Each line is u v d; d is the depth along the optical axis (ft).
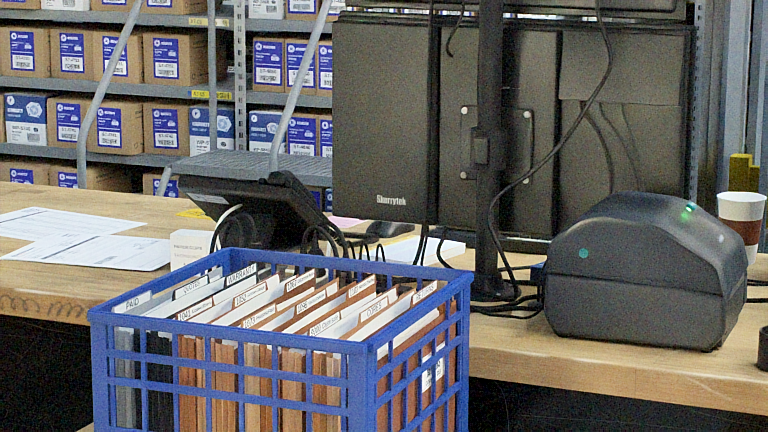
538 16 15.599
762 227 20.208
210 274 7.358
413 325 6.793
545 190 8.083
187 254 8.464
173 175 16.238
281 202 8.735
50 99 18.072
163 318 6.357
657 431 7.174
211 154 16.638
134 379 6.454
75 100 17.930
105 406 6.522
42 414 8.499
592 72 7.900
